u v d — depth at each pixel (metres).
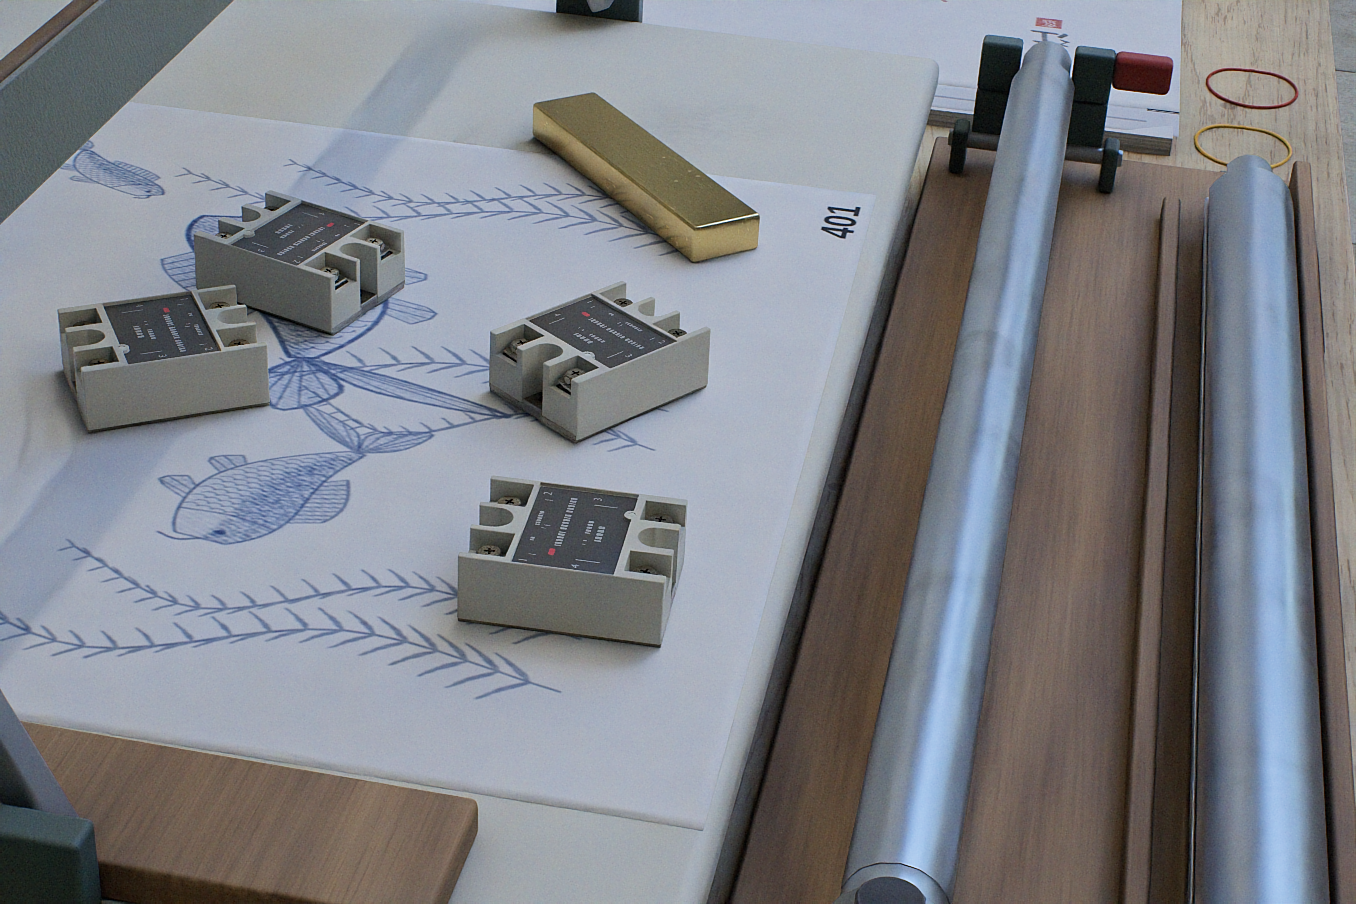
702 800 0.626
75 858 0.561
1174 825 0.706
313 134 0.976
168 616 0.684
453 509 0.740
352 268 0.832
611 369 0.774
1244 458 0.819
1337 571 0.794
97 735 0.618
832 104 1.032
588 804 0.622
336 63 1.043
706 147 0.986
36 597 0.689
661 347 0.790
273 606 0.691
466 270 0.879
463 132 0.987
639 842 0.611
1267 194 1.007
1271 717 0.692
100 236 0.888
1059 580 0.814
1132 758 0.715
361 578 0.705
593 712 0.656
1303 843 0.648
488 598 0.682
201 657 0.668
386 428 0.780
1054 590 0.809
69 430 0.768
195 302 0.800
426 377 0.810
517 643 0.681
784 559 0.727
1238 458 0.821
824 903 0.669
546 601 0.680
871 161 0.983
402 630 0.684
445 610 0.694
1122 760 0.731
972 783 0.718
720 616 0.698
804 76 1.058
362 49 1.059
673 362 0.794
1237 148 1.177
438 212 0.920
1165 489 0.848
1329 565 0.796
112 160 0.945
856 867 0.593
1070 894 0.677
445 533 0.728
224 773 0.607
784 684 0.780
